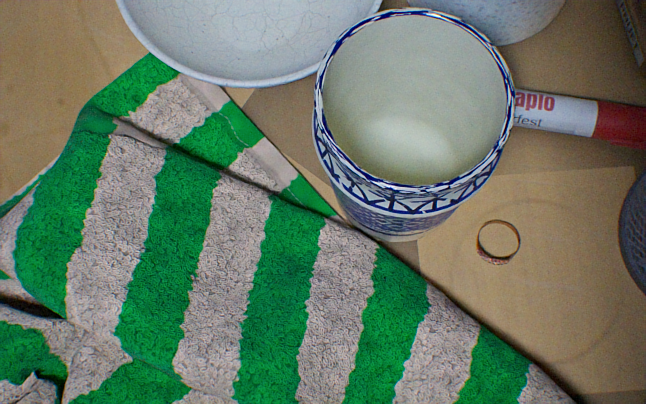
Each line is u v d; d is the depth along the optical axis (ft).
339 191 1.607
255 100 1.814
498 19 1.748
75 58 1.835
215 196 1.663
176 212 1.635
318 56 1.697
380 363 1.582
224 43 1.792
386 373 1.580
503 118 1.462
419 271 1.732
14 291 1.680
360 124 1.729
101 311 1.521
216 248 1.630
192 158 1.701
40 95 1.816
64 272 1.544
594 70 1.830
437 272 1.732
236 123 1.785
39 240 1.565
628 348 1.698
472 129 1.626
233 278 1.607
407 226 1.613
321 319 1.556
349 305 1.585
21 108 1.810
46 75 1.827
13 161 1.784
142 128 1.759
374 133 1.761
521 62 1.834
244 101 1.814
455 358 1.572
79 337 1.590
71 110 1.809
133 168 1.645
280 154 1.766
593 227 1.753
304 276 1.610
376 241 1.746
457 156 1.718
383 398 1.575
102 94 1.754
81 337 1.593
